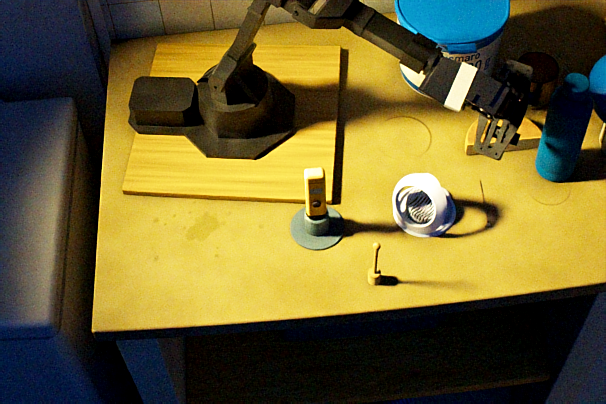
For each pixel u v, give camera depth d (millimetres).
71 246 1688
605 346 1692
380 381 1741
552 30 1720
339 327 1784
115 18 1832
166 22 1840
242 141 1612
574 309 1535
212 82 1548
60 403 1736
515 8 1777
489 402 2026
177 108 1629
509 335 1763
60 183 1695
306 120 1636
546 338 1725
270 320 1382
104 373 1838
